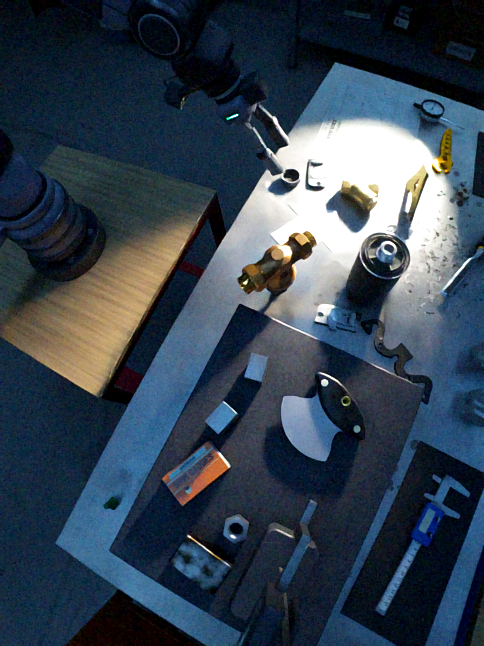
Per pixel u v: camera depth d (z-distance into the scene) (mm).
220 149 1832
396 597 453
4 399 1469
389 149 710
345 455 450
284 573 291
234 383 490
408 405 464
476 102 1869
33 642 1155
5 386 1488
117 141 1915
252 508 436
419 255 626
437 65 1714
